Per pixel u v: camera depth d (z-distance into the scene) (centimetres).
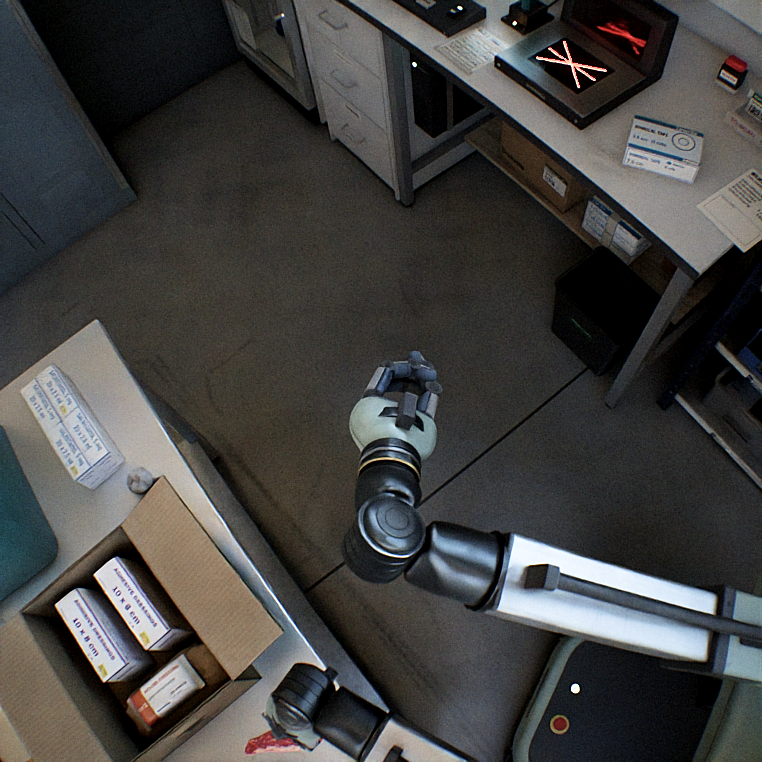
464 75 154.8
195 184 266.7
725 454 199.3
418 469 61.1
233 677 91.1
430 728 176.0
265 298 239.8
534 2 155.8
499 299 230.2
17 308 251.0
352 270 241.0
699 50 153.2
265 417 220.6
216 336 235.3
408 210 249.8
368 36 183.4
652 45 137.5
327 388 222.7
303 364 227.3
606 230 204.2
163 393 228.1
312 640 168.5
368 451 61.7
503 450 207.9
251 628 91.5
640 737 146.4
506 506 200.6
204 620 94.3
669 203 133.8
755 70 147.6
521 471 204.6
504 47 158.1
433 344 225.5
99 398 130.1
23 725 89.8
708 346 166.8
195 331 237.1
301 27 221.1
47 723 89.8
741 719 75.9
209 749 100.9
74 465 116.3
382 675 183.6
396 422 63.1
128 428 126.7
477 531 57.4
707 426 190.1
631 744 146.0
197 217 259.1
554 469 203.7
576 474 202.3
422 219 247.4
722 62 150.8
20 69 190.9
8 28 177.7
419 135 227.0
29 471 125.0
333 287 238.8
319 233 249.4
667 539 190.8
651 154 133.0
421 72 187.0
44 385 124.0
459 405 215.6
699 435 202.8
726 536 188.8
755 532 188.0
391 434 62.6
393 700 180.3
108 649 97.0
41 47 190.0
